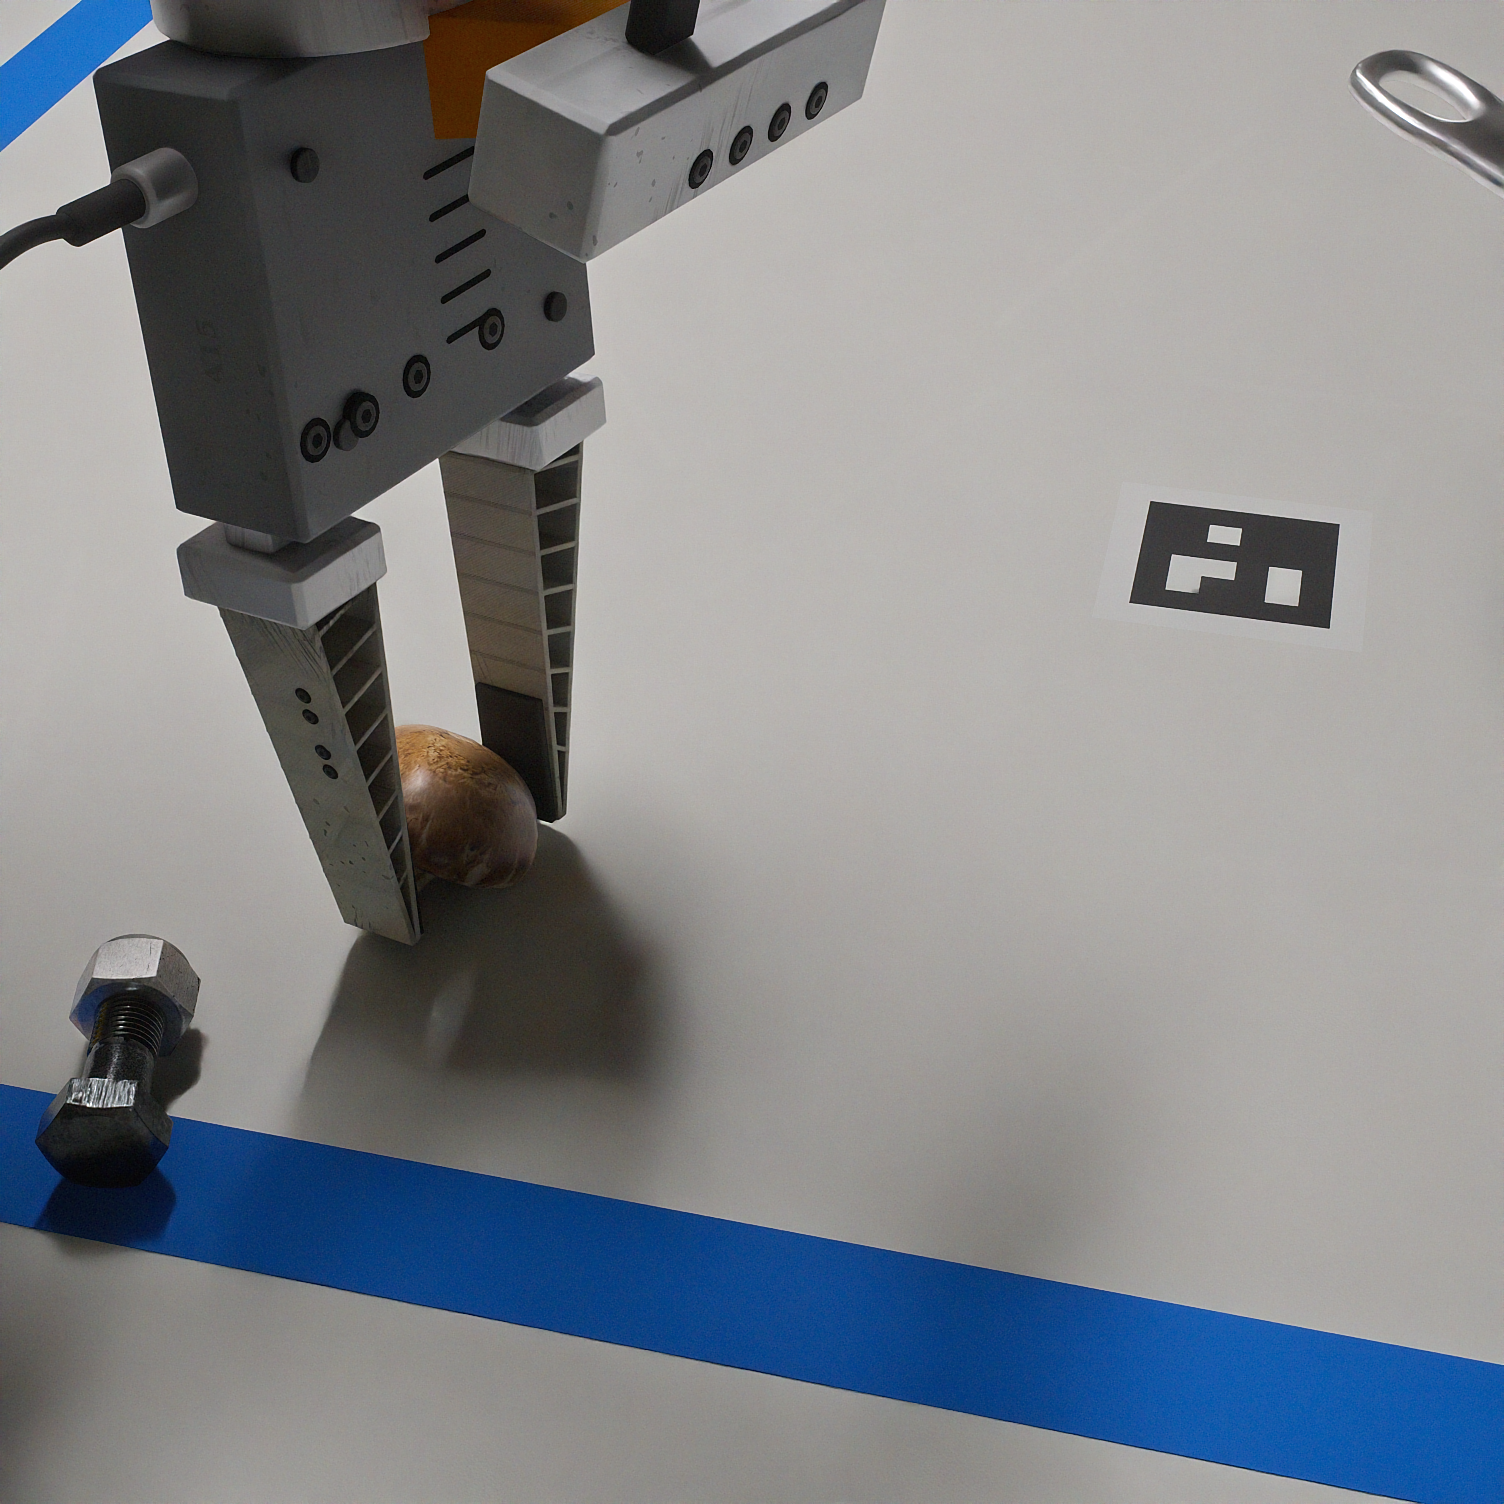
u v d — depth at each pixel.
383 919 0.548
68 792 0.602
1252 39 0.961
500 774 0.561
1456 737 0.621
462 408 0.507
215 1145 0.513
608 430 0.734
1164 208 0.848
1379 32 0.967
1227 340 0.777
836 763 0.612
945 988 0.550
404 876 0.540
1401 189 0.860
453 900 0.572
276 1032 0.539
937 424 0.737
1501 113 0.627
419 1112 0.520
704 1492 0.448
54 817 0.595
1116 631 0.655
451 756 0.558
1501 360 0.768
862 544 0.687
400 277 0.481
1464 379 0.759
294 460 0.469
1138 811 0.598
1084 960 0.557
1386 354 0.770
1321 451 0.726
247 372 0.462
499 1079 0.528
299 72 0.445
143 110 0.445
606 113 0.401
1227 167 0.873
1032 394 0.751
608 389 0.752
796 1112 0.521
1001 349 0.772
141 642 0.650
